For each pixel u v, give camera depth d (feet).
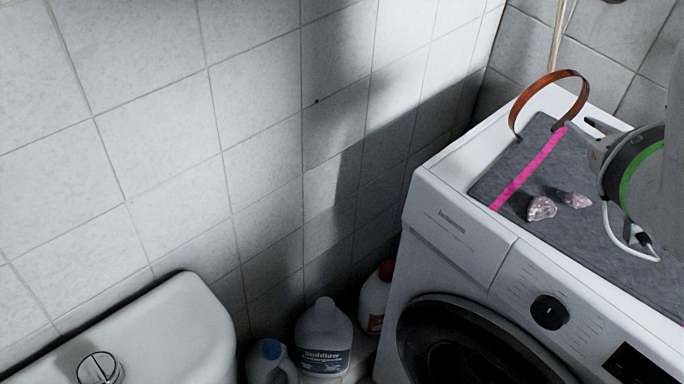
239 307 3.800
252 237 3.378
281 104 2.812
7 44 1.764
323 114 3.103
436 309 3.309
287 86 2.760
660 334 2.431
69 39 1.882
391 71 3.307
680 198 1.587
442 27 3.393
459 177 2.976
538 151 3.112
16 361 2.656
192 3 2.115
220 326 2.779
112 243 2.601
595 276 2.607
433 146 4.341
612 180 1.999
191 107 2.419
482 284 3.010
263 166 3.023
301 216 3.622
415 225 3.203
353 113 3.301
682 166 1.551
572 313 2.630
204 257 3.166
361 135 3.514
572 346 2.728
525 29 3.719
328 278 4.514
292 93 2.818
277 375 4.200
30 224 2.230
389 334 4.306
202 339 2.744
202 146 2.610
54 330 2.700
